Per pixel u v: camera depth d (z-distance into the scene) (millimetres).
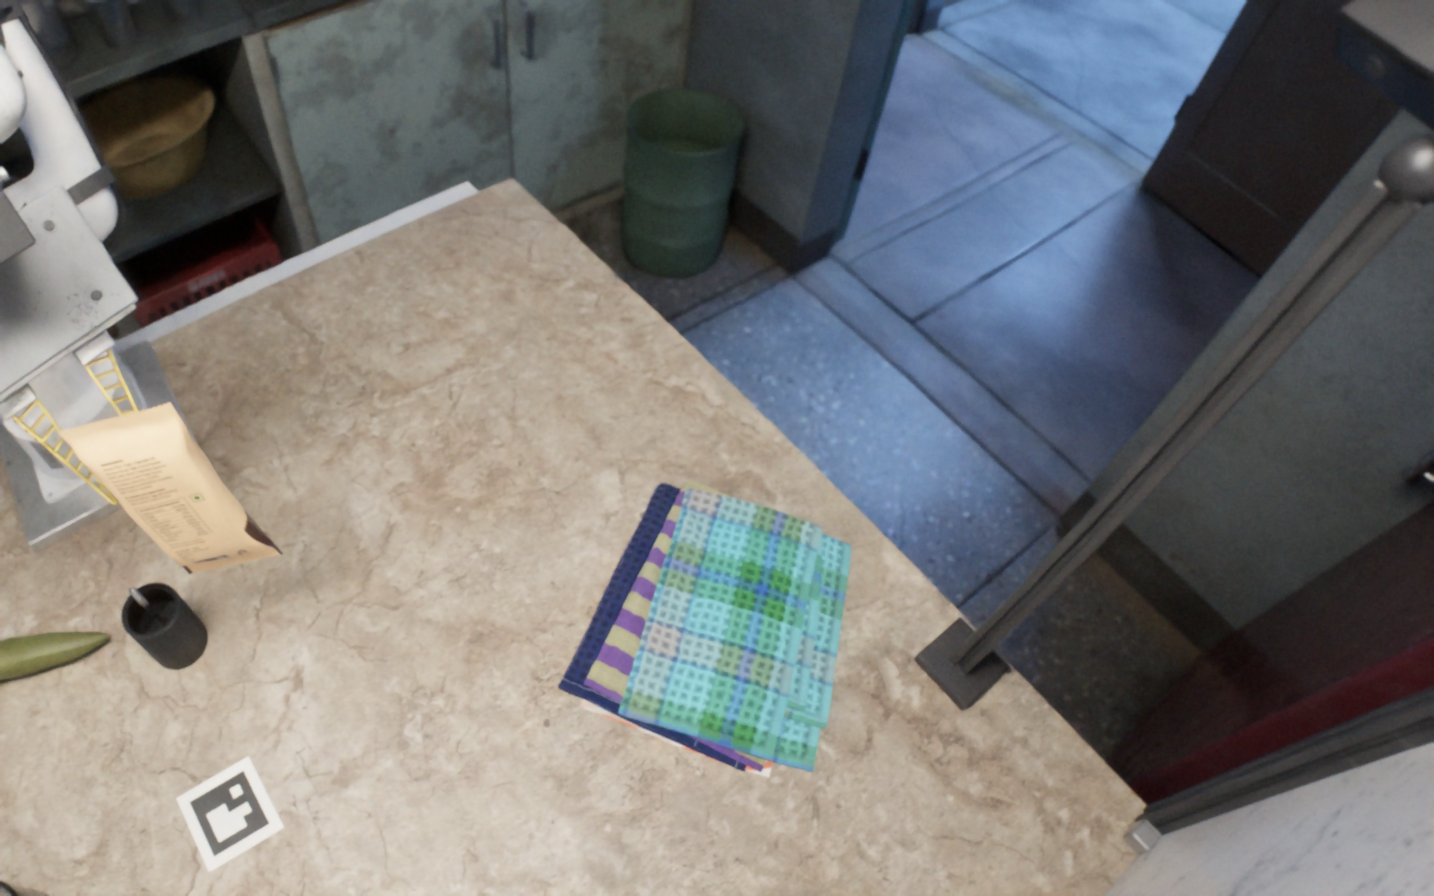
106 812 634
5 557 776
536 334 939
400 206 1950
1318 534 1248
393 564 772
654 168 1953
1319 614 1046
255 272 1954
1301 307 340
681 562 737
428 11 1636
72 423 758
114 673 707
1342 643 870
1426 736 386
